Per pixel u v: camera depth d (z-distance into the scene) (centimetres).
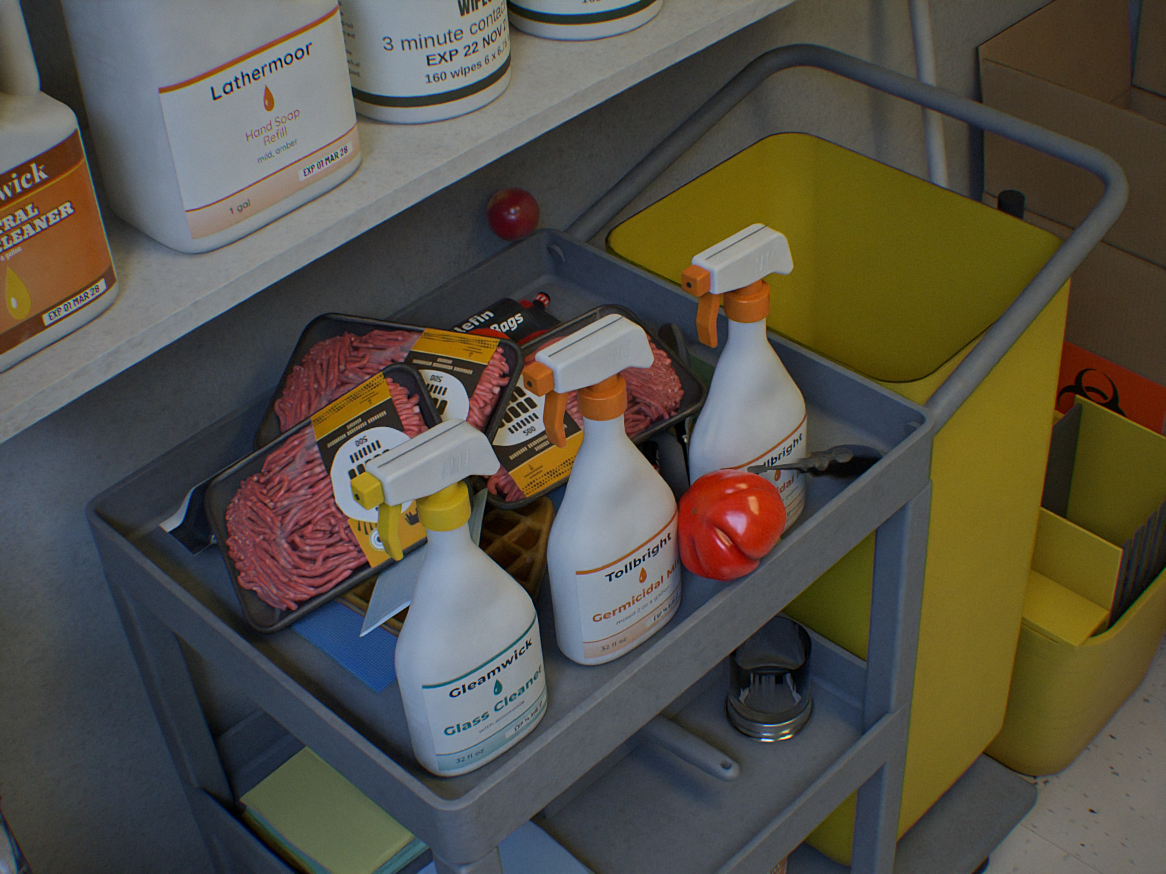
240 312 140.7
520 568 128.4
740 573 118.7
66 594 138.9
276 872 144.1
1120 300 212.9
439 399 129.6
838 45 188.4
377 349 135.0
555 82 118.8
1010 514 164.7
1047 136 152.7
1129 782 213.5
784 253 117.8
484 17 112.3
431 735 111.7
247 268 102.6
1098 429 210.8
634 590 119.3
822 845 186.3
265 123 102.0
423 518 103.5
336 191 109.0
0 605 133.9
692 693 162.1
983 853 189.4
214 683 157.2
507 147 114.7
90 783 150.0
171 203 101.4
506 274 157.5
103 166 105.7
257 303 141.7
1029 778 215.9
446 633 107.3
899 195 166.6
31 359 96.8
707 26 124.8
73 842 151.4
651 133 170.7
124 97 98.2
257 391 146.0
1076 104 199.6
